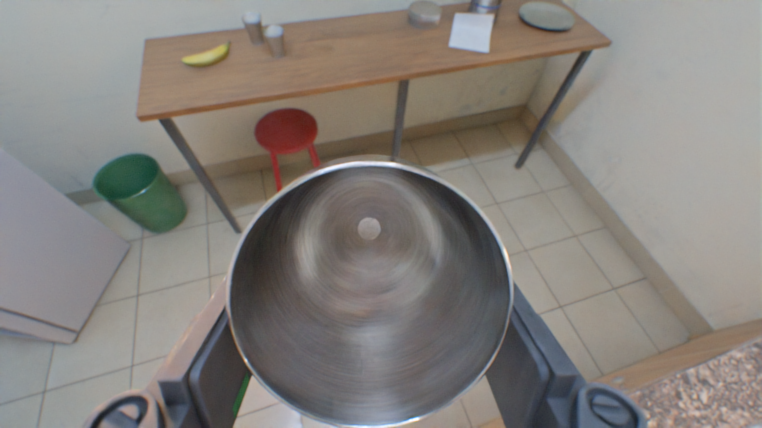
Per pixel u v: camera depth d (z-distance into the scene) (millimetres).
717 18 1090
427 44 1178
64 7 1007
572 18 1294
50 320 1181
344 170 127
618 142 1528
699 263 1319
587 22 1313
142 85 990
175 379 66
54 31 1047
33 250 1095
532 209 1738
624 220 1593
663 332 1410
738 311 1230
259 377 83
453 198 108
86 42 1097
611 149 1570
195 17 1133
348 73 1065
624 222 1594
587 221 1710
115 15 1061
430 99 1780
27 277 1087
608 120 1550
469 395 1249
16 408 1167
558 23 1295
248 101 986
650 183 1431
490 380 100
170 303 1391
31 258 1092
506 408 89
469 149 1960
